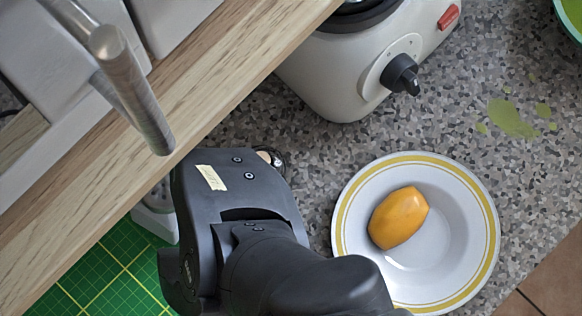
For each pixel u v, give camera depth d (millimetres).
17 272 595
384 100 1103
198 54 615
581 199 1089
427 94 1105
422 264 1073
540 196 1089
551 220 1086
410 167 1074
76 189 602
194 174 862
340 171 1092
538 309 1970
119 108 528
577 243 1988
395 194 1062
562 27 1077
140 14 522
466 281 1057
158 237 1077
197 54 615
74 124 564
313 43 982
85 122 576
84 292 1068
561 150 1097
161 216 1009
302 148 1095
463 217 1070
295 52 1006
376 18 962
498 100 1104
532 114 1102
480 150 1096
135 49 552
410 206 1057
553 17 1118
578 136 1099
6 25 417
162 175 621
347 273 706
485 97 1105
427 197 1080
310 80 1024
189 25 587
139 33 565
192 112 609
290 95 1104
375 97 1041
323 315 686
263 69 616
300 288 707
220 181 863
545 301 1971
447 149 1096
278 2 620
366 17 953
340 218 1064
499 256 1080
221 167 877
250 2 620
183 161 874
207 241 827
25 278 595
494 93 1105
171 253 921
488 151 1096
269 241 800
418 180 1074
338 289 693
